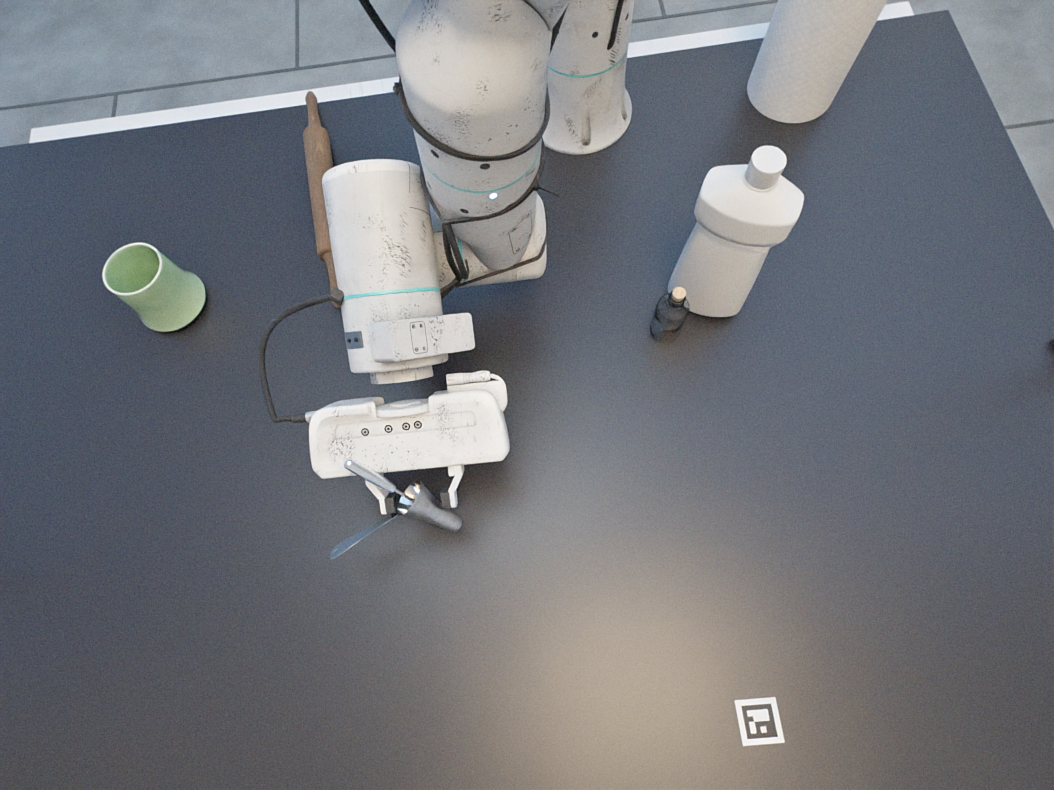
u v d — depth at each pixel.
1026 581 0.672
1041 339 0.759
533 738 0.652
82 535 0.754
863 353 0.767
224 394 0.803
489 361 0.795
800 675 0.655
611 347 0.791
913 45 0.918
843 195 0.842
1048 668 0.644
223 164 0.926
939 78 0.895
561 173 0.883
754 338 0.783
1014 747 0.623
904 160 0.854
